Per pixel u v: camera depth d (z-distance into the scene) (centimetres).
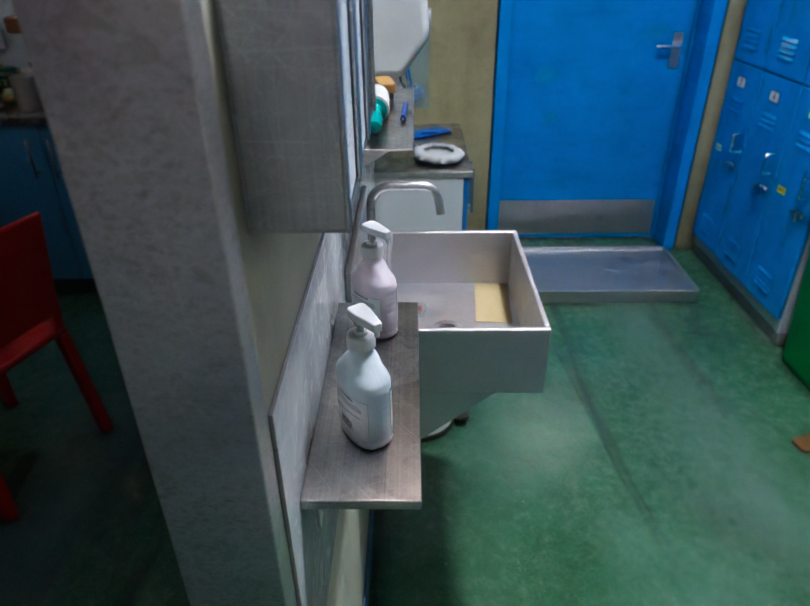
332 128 44.5
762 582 166.7
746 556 173.7
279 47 41.9
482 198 328.8
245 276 47.7
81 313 293.3
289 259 64.7
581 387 239.5
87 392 210.8
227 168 43.3
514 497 193.3
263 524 53.6
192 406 47.2
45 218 285.5
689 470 201.7
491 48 291.9
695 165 318.1
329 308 91.6
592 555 174.8
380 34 147.1
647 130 325.3
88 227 40.0
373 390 68.8
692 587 165.8
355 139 58.5
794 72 242.5
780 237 252.5
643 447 211.1
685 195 327.0
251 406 47.2
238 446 49.2
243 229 47.2
